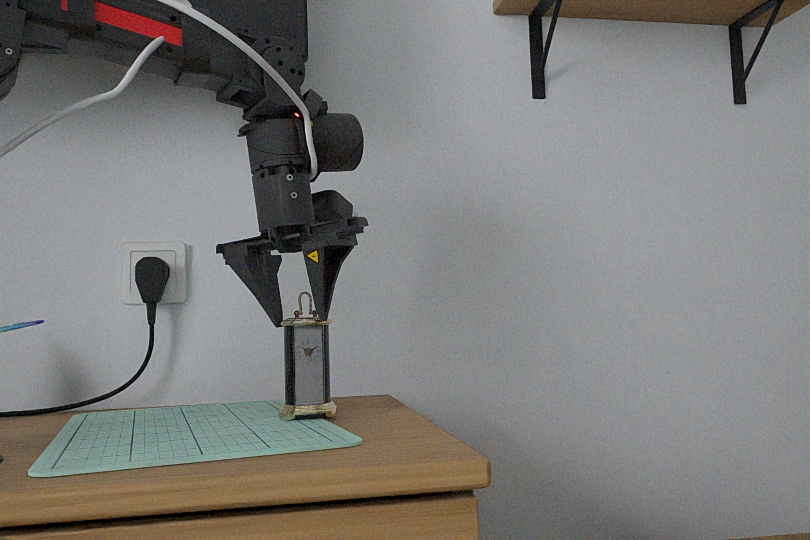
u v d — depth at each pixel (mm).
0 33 540
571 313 996
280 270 926
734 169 1065
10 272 866
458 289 969
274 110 714
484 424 959
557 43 1028
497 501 953
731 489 1018
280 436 582
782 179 1078
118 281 888
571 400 985
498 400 966
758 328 1049
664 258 1030
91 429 661
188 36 635
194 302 903
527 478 964
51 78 894
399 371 944
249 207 926
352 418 699
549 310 991
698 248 1042
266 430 618
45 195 881
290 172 684
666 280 1028
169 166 912
